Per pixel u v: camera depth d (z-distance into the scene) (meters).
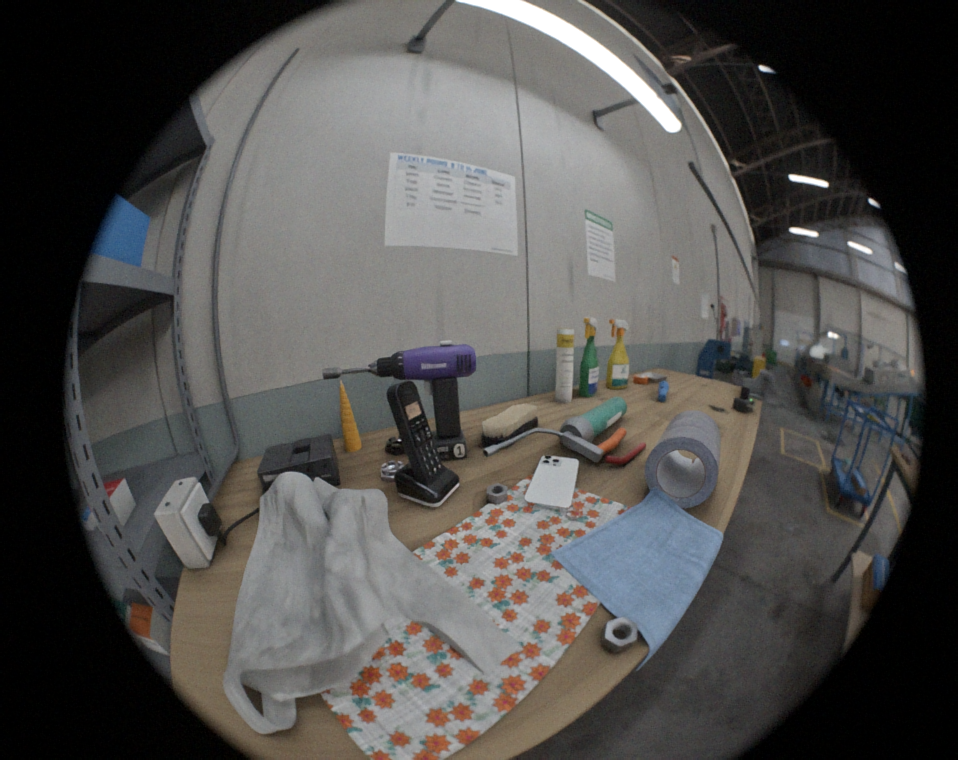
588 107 0.754
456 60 0.397
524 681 0.136
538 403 0.845
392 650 0.159
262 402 0.495
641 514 0.325
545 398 0.895
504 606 0.217
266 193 0.348
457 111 0.514
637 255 1.163
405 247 0.602
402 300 0.640
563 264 0.900
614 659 0.145
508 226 0.741
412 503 0.385
